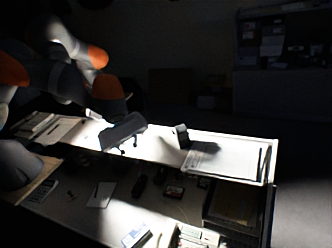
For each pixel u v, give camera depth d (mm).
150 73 3993
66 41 1295
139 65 4057
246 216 984
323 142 2434
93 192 1504
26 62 788
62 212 1428
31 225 1900
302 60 2466
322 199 1915
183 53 3539
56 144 1852
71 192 1474
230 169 978
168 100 3859
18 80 793
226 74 3435
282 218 1851
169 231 1061
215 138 1187
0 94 900
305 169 2197
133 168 1630
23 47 853
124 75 4360
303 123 2748
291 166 2260
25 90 5012
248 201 1041
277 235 1750
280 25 2443
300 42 2588
